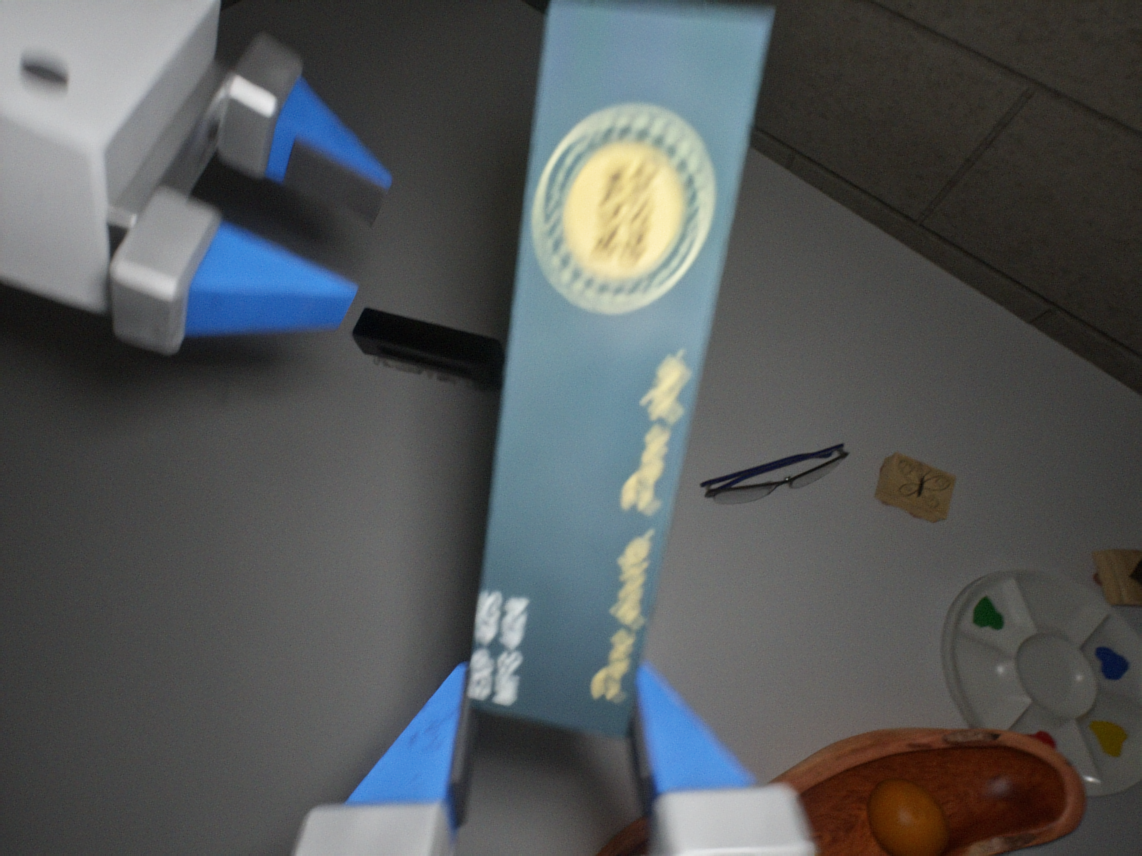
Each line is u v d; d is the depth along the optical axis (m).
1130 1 0.474
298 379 0.554
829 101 0.711
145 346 0.568
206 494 0.510
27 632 0.465
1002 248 0.691
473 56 0.733
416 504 0.506
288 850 0.408
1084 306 0.672
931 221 0.729
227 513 0.503
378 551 0.490
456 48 0.739
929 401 0.545
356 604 0.473
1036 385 0.552
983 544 0.493
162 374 0.556
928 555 0.489
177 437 0.531
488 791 0.422
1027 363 0.561
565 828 0.414
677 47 0.085
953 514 0.503
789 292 0.593
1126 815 0.417
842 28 0.641
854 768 0.415
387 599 0.475
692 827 0.088
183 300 0.109
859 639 0.463
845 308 0.586
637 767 0.108
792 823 0.088
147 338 0.118
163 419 0.538
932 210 0.718
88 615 0.470
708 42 0.084
